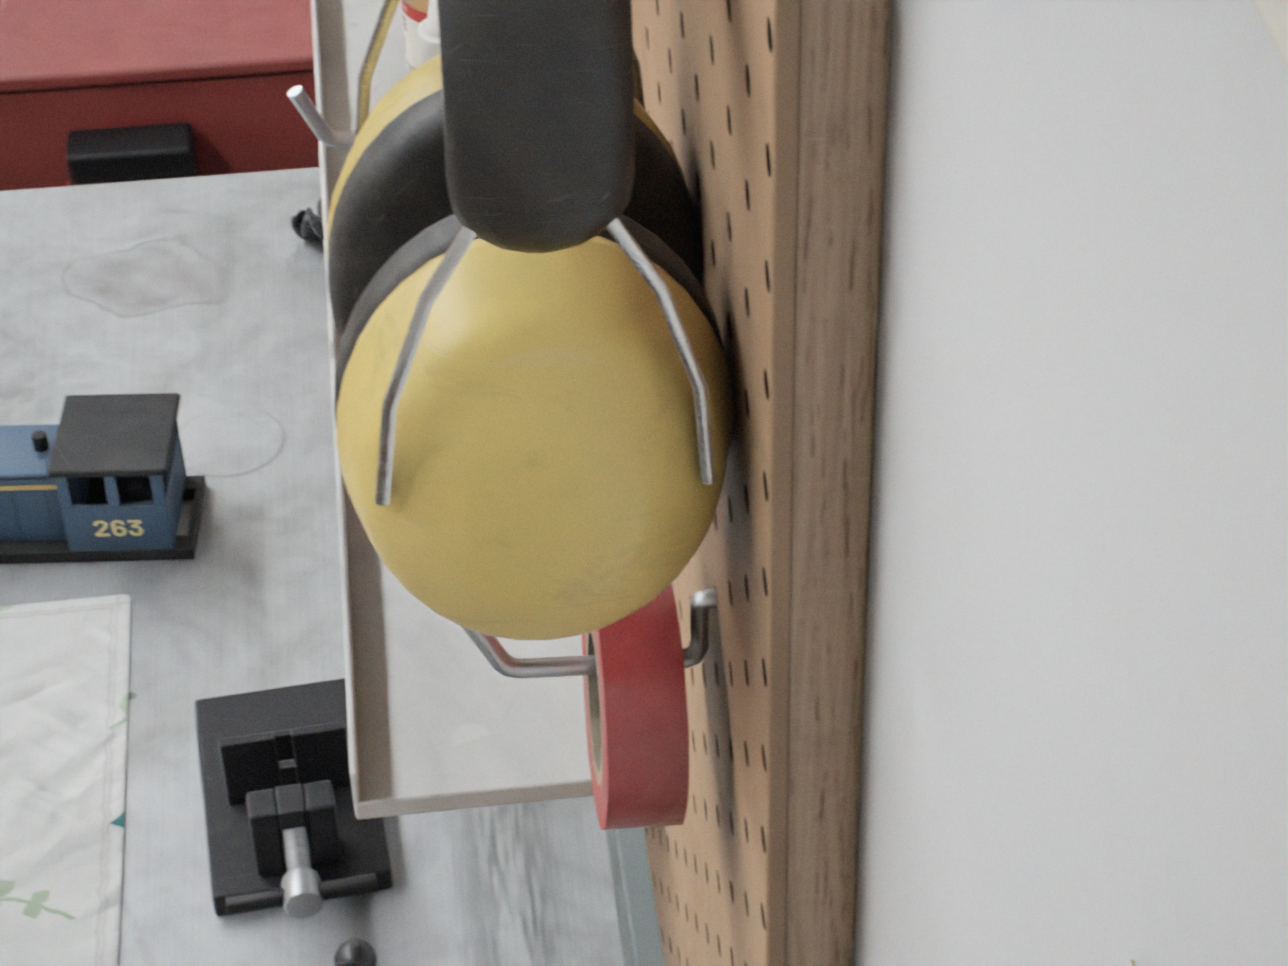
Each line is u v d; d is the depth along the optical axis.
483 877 1.361
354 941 1.176
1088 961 0.399
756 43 0.495
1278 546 0.289
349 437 0.570
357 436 0.565
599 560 0.570
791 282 0.507
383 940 1.333
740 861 0.667
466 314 0.546
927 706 0.514
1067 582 0.388
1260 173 0.284
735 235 0.555
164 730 1.440
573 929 1.335
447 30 0.500
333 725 1.362
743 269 0.547
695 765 0.773
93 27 1.886
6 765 1.423
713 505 0.579
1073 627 0.387
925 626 0.508
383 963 1.323
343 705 1.431
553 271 0.549
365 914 1.345
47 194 1.801
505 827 1.385
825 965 0.649
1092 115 0.350
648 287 0.557
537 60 0.501
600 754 0.695
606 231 0.561
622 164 0.514
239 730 1.420
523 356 0.544
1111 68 0.339
